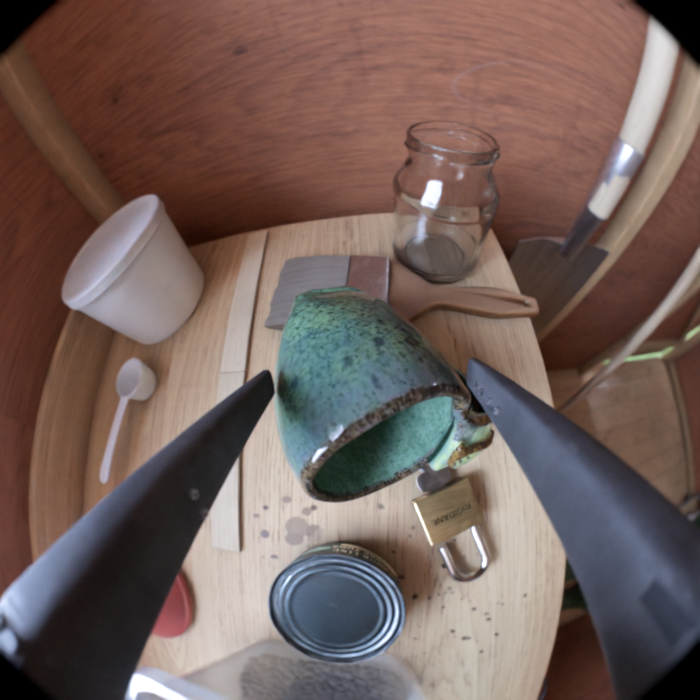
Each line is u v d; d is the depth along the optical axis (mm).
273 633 126
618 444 800
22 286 152
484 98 179
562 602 529
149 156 224
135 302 188
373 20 115
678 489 565
